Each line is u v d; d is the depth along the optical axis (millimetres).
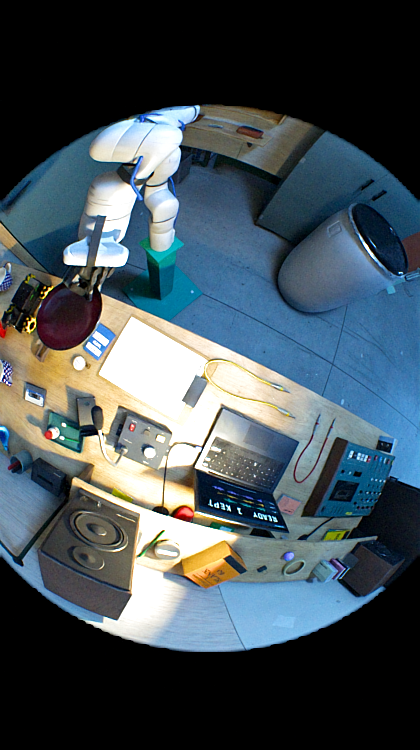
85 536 335
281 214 1347
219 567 509
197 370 777
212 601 465
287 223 1416
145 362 749
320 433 864
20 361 667
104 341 720
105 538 369
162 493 761
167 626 291
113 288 1446
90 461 718
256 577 611
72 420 700
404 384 1927
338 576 563
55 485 633
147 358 750
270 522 621
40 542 389
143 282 1469
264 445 802
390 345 1875
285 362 1651
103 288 1434
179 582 531
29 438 672
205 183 1549
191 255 1535
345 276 972
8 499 449
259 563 611
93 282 359
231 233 1585
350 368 1762
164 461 763
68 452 703
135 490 745
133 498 736
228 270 1580
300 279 1295
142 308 1471
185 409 772
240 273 1595
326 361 1715
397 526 685
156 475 758
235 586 578
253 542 605
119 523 452
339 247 876
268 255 1635
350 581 545
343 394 1748
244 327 1599
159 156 150
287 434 838
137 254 1470
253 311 1610
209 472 763
